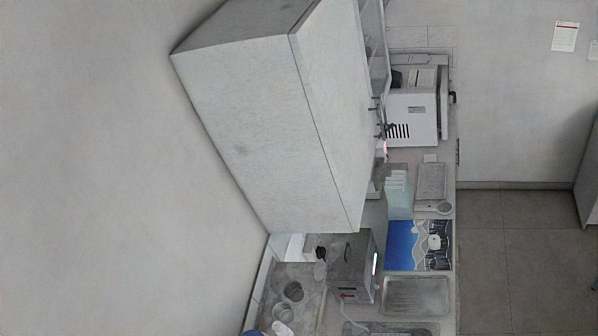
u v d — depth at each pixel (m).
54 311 0.370
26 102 0.290
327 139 0.877
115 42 0.465
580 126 2.782
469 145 2.926
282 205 1.066
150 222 0.628
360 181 1.210
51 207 0.372
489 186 3.312
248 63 0.681
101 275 0.488
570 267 2.892
